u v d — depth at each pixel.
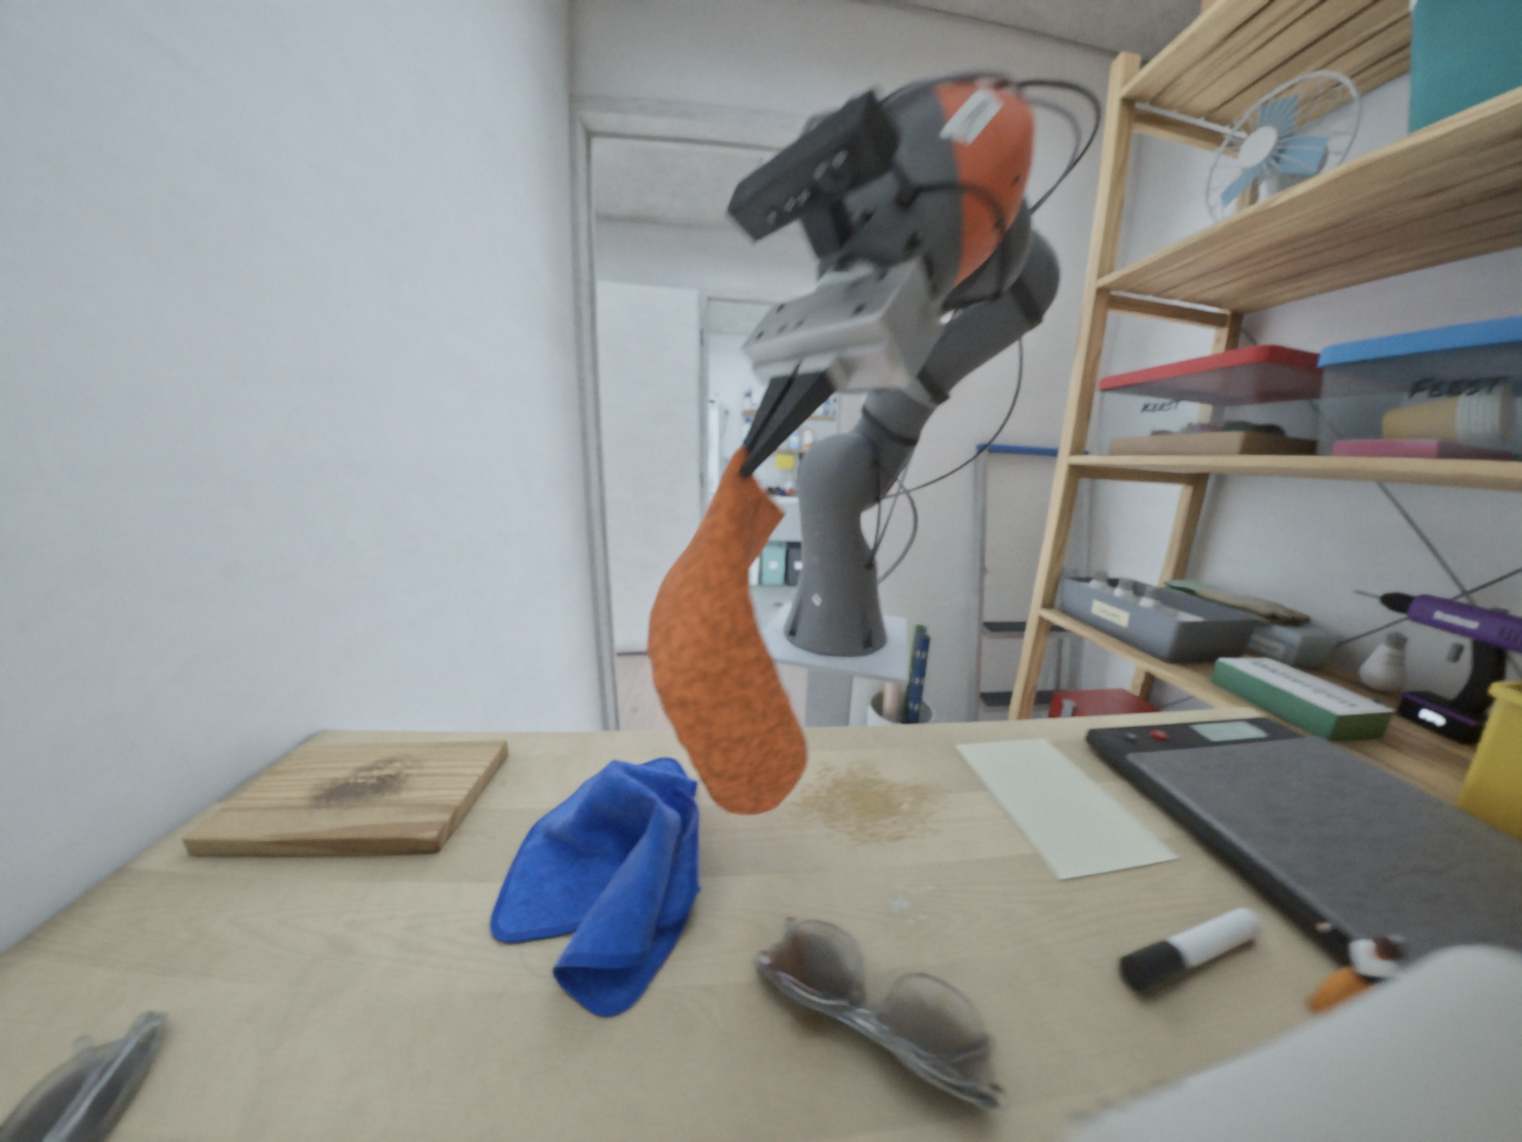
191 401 0.312
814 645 0.842
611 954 0.231
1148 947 0.243
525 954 0.245
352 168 0.440
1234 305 0.855
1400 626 0.658
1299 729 0.535
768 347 0.298
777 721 0.305
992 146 0.264
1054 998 0.232
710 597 0.270
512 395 0.824
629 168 1.698
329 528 0.448
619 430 2.255
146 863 0.266
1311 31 0.555
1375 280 0.663
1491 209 0.429
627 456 2.296
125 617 0.274
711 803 0.374
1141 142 1.140
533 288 0.885
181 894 0.250
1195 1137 0.061
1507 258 0.503
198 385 0.316
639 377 2.209
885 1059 0.205
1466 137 0.343
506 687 0.825
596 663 1.358
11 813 0.207
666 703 0.270
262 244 0.356
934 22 1.023
